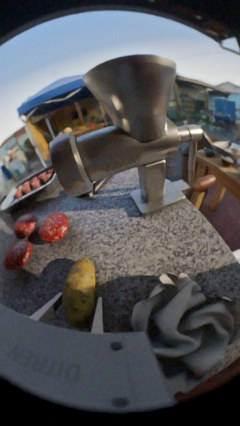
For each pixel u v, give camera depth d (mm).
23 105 1297
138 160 136
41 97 1355
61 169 109
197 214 185
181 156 992
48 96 1398
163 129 116
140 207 215
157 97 82
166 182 249
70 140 108
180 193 216
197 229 166
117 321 101
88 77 70
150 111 96
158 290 98
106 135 119
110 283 141
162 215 204
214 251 132
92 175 135
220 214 1057
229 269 104
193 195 842
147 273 141
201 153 617
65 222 198
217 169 490
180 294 91
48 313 75
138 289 128
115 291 132
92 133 123
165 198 217
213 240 144
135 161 136
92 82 76
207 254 133
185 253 146
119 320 101
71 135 115
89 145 117
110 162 129
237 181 382
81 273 128
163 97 84
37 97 1320
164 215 203
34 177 454
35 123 4064
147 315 80
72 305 98
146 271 143
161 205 207
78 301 101
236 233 837
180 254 148
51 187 342
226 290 86
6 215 351
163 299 103
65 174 112
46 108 2686
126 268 153
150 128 111
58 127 5929
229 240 826
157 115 102
